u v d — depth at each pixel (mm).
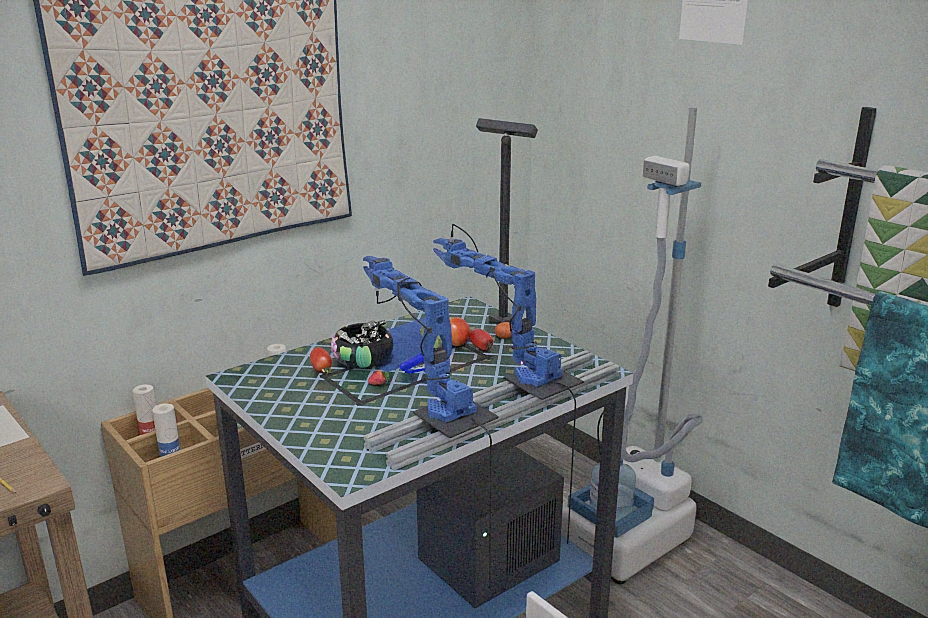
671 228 2763
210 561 2789
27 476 1839
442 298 1869
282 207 2547
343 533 1741
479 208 3087
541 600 1203
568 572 2399
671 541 2767
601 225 2993
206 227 2397
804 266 2198
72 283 2239
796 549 2702
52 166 2121
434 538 2347
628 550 2616
